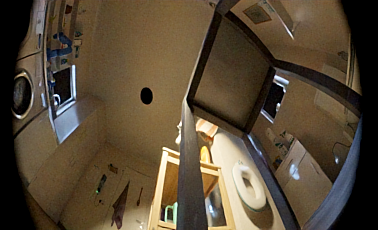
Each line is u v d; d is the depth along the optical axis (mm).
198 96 443
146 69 1926
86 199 1150
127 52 1781
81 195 1117
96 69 1827
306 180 379
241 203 444
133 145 2560
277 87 1279
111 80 1953
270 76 374
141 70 1927
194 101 450
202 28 1689
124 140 2509
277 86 1281
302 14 382
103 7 1350
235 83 423
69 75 1212
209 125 1032
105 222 1127
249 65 394
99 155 2033
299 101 753
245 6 1010
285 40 929
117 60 1816
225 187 512
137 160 2609
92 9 1168
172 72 1966
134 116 2269
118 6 1414
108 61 1801
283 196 191
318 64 461
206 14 1593
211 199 2392
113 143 2535
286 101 964
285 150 718
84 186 1284
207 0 1228
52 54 449
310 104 588
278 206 189
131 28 1622
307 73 179
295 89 827
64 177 816
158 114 2261
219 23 314
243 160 788
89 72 1778
